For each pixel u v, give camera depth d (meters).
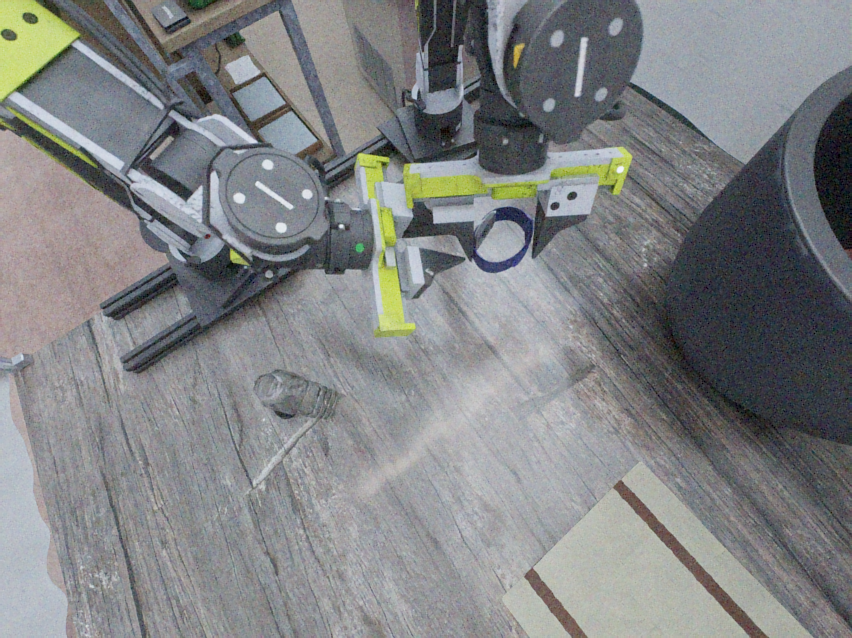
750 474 0.481
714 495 0.476
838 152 0.422
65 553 0.522
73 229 1.736
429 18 0.452
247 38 2.147
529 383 0.549
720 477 0.482
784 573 0.440
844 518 0.454
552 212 0.301
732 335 0.375
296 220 0.216
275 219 0.212
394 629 0.456
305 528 0.506
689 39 0.624
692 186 0.646
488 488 0.503
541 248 0.343
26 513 0.531
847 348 0.276
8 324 1.575
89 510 0.541
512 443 0.521
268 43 2.111
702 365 0.453
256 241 0.208
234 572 0.494
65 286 1.620
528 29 0.168
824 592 0.431
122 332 0.645
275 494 0.525
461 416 0.541
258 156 0.210
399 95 1.601
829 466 0.476
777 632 0.421
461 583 0.466
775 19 0.522
